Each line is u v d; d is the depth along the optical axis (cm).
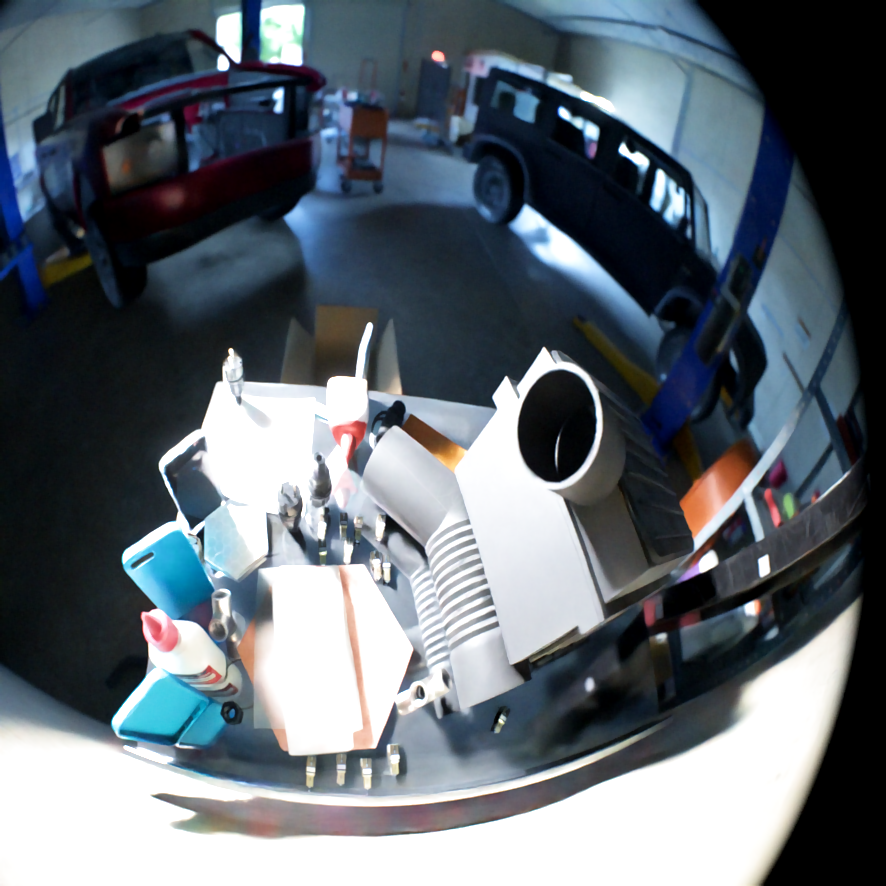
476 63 649.2
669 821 11.8
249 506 54.9
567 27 472.5
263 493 57.2
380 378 161.0
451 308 254.2
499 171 328.6
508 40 637.0
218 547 51.2
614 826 17.4
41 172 256.6
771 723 9.8
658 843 10.1
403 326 235.1
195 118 227.7
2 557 128.4
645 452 36.7
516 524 37.9
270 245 288.2
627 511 24.9
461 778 38.4
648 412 215.3
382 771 38.9
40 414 179.1
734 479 102.6
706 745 21.7
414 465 49.5
